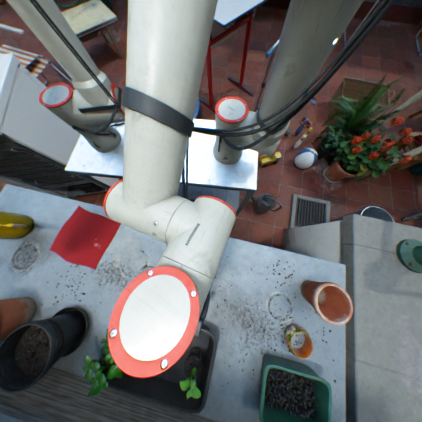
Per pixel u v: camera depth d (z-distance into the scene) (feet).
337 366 1.331
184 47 0.381
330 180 4.723
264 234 4.300
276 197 4.612
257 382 1.304
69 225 1.697
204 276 0.480
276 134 1.270
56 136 2.904
